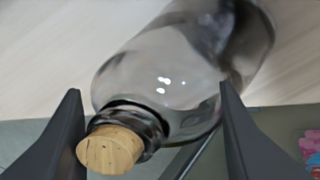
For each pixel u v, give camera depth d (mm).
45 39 328
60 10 317
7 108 357
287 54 298
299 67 300
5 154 1667
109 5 309
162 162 1550
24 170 201
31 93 347
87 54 326
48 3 317
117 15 311
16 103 353
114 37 317
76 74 334
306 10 285
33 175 199
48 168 201
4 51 338
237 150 204
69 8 315
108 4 309
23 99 351
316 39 291
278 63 301
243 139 207
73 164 221
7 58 340
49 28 324
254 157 200
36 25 325
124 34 315
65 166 211
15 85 347
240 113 218
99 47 322
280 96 310
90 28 318
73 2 313
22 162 204
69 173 215
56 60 333
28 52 335
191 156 1076
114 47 320
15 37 332
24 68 340
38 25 325
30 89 346
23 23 326
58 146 210
